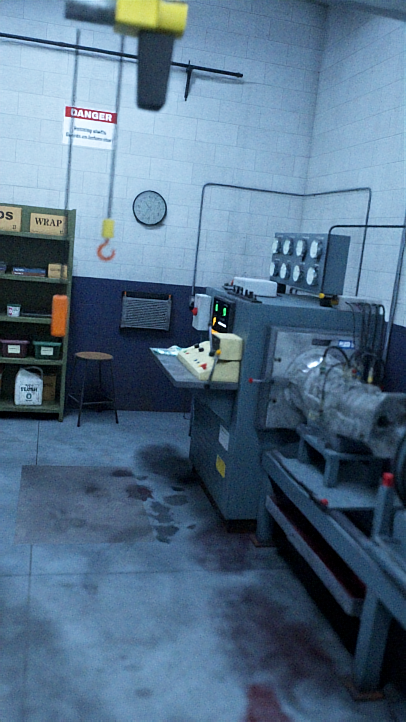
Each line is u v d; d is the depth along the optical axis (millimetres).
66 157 5629
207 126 5870
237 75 5738
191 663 2583
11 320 5363
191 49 5693
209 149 5919
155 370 6236
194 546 3599
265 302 3665
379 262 4742
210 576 3289
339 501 2926
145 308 6009
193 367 3756
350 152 5304
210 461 4165
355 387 3079
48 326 5891
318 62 5994
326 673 2603
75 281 5873
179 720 2261
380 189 4783
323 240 3762
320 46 5967
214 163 5957
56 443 5077
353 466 3443
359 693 2479
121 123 5682
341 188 5436
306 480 3155
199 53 5717
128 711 2278
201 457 4401
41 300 5827
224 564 3426
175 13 2367
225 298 4032
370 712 2397
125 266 5956
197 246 6061
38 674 2419
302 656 2700
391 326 4506
